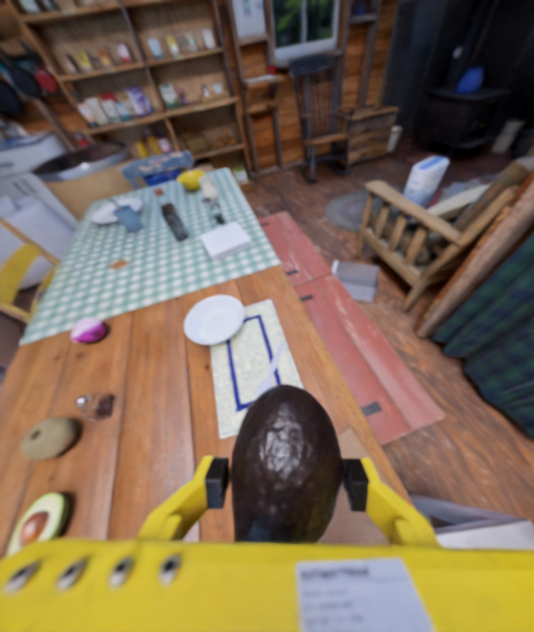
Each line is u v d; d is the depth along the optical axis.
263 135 2.881
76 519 0.381
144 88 2.154
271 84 2.462
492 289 0.844
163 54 2.038
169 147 2.326
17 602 0.060
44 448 0.405
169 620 0.057
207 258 0.804
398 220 1.259
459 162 2.689
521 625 0.056
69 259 0.907
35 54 1.909
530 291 0.740
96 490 0.403
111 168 1.263
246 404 0.464
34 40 1.636
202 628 0.056
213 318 0.609
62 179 1.184
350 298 0.997
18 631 0.055
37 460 0.446
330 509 0.105
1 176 2.000
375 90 2.912
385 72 2.663
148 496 0.389
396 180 2.593
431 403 0.697
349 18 2.258
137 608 0.059
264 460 0.102
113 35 1.878
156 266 0.809
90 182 1.233
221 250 0.779
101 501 0.392
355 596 0.061
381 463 0.380
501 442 0.972
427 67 2.764
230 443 0.426
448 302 1.044
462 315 0.999
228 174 1.292
